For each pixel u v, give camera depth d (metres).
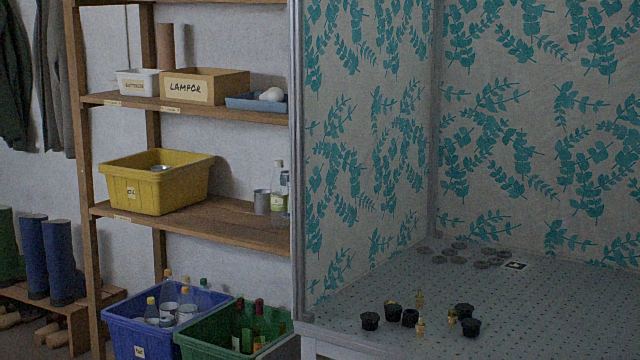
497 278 1.814
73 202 3.594
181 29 3.031
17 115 3.516
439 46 1.971
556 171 1.896
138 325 2.913
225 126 3.017
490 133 1.966
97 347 3.077
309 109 1.544
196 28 2.990
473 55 1.947
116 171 2.838
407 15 1.844
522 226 1.973
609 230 1.857
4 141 3.771
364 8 1.672
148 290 3.226
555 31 1.827
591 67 1.801
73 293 3.364
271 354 2.701
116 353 3.065
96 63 3.321
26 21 3.502
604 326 1.566
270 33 2.813
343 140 1.671
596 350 1.466
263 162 2.955
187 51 3.039
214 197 3.074
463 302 1.681
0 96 3.460
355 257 1.786
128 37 3.190
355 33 1.654
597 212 1.863
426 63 1.966
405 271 1.858
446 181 2.060
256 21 2.834
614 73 1.776
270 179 2.954
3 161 3.808
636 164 1.792
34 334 3.438
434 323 1.580
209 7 2.935
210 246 3.193
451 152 2.035
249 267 3.104
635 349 1.470
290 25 1.450
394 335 1.528
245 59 2.897
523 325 1.571
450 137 2.028
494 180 1.987
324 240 1.659
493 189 1.994
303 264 1.569
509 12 1.876
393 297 1.708
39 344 3.438
